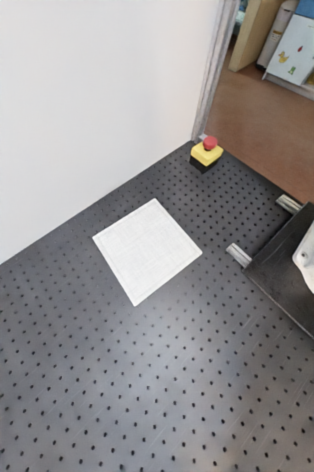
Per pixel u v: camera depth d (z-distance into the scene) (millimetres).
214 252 370
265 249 344
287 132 1553
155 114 352
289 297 306
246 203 421
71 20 179
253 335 305
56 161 282
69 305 331
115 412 265
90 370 288
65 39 186
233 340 302
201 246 376
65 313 325
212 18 282
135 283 345
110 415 264
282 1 1696
